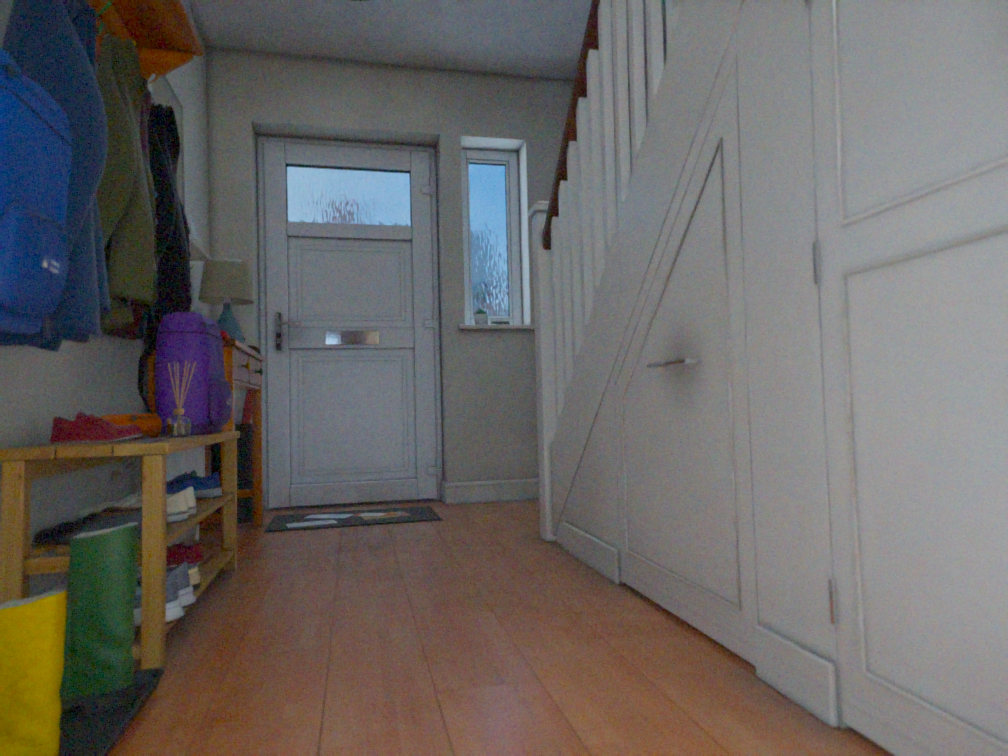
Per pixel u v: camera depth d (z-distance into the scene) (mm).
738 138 1372
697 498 1552
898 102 978
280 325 3795
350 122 3782
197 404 1984
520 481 3885
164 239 2218
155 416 1858
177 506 1741
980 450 859
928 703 942
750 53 1329
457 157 3907
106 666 1252
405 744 1091
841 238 1089
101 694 1246
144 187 1894
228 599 1976
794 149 1200
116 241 1825
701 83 1503
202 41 3545
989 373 845
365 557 2479
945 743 922
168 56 2399
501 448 3884
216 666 1455
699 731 1110
